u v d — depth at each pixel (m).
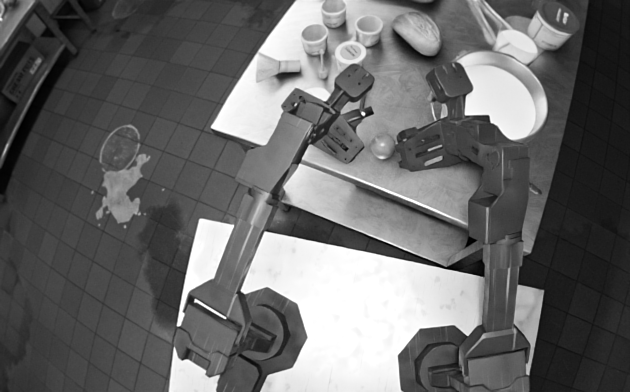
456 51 0.968
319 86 0.916
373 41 0.920
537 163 0.958
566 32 0.893
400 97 0.935
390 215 1.578
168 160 1.691
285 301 0.996
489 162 0.471
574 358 1.815
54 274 1.552
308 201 1.548
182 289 1.646
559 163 1.906
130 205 1.647
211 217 1.693
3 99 1.374
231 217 1.703
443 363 0.951
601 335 1.843
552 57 1.004
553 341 1.811
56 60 1.640
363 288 1.030
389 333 1.026
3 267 1.489
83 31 1.681
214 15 1.790
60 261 1.564
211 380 0.961
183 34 1.759
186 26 1.766
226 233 1.003
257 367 0.936
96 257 1.599
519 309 1.069
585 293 1.853
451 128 0.523
